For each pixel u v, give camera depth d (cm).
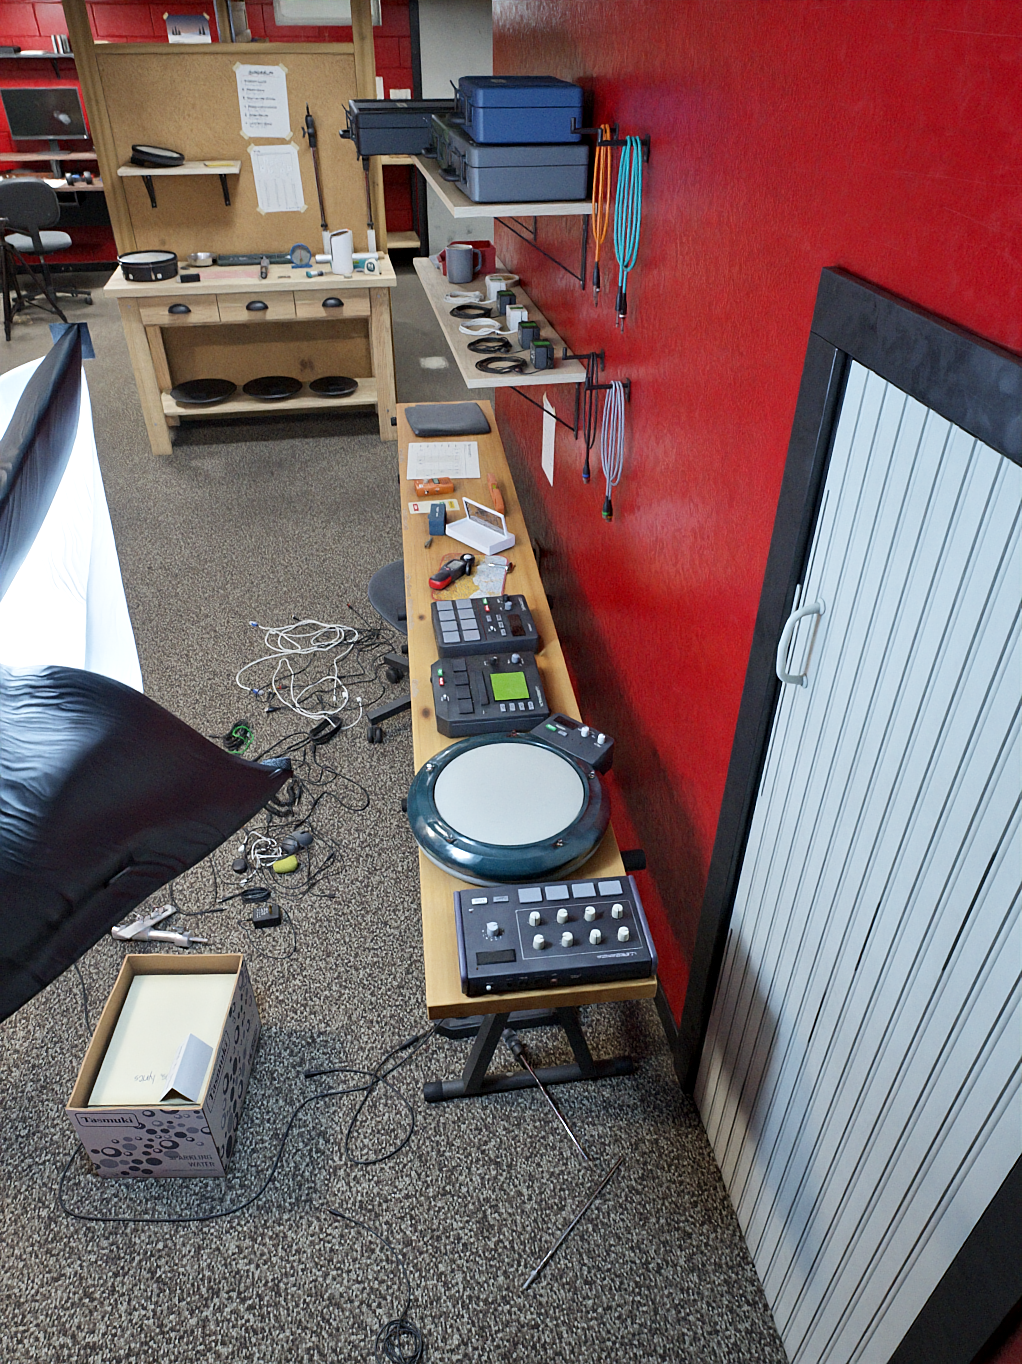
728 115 127.9
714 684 155.3
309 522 404.5
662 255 158.4
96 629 82.3
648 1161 181.5
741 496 136.7
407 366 579.4
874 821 109.2
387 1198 175.7
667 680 179.6
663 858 194.4
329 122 436.0
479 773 159.4
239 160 438.2
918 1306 110.8
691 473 155.6
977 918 91.8
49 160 698.7
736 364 133.7
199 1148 172.1
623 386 183.7
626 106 168.6
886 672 103.3
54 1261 166.6
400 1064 197.2
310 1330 158.1
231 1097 181.8
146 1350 155.7
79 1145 183.1
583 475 213.4
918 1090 105.8
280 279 428.3
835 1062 125.7
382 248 470.9
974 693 88.6
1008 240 78.1
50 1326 158.4
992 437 80.2
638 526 187.6
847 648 111.5
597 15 179.6
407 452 290.0
